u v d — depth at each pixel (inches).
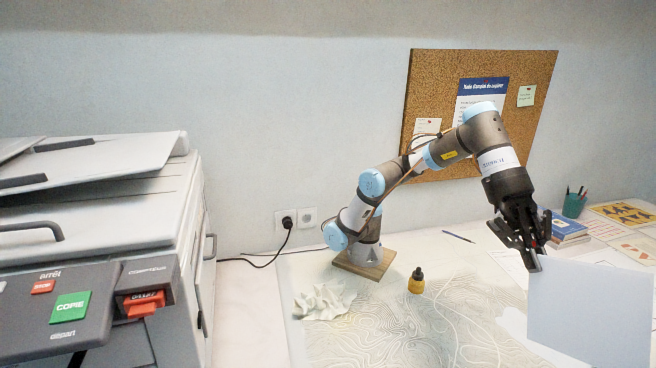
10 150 26.85
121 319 21.47
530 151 53.66
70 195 24.74
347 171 45.69
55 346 15.62
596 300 18.21
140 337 22.14
